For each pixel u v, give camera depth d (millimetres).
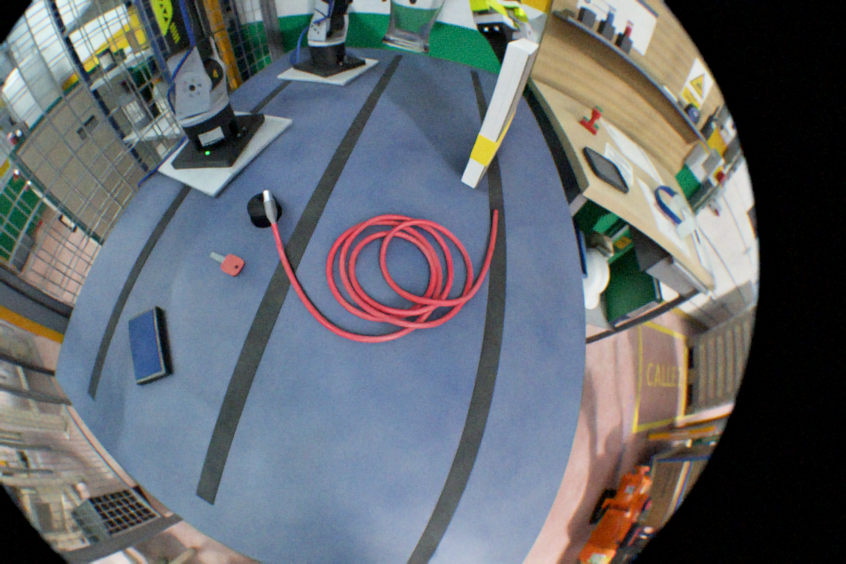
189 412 206
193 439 192
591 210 836
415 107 428
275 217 283
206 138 330
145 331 233
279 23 615
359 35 622
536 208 308
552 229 290
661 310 424
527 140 389
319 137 386
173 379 222
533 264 267
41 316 213
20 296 163
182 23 161
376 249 285
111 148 826
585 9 178
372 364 230
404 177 335
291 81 513
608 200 285
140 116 754
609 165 317
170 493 154
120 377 217
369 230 297
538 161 359
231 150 349
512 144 378
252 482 174
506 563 94
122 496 504
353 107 430
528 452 169
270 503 163
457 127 396
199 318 255
